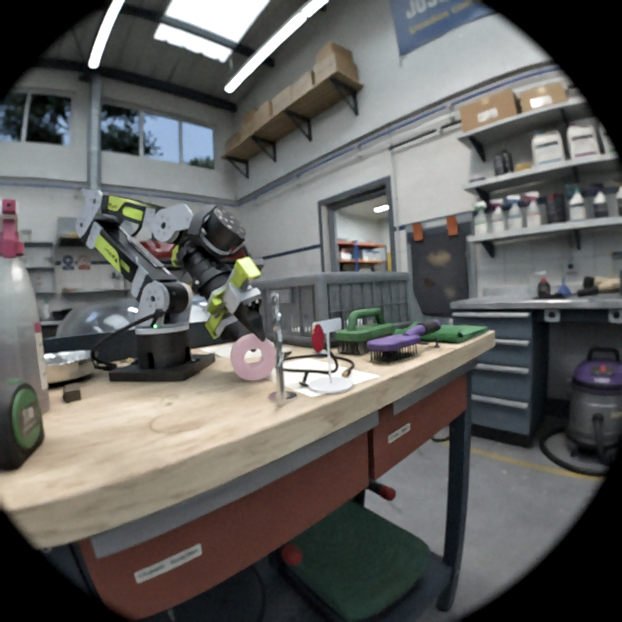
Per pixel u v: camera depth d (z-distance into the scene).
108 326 0.849
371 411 0.413
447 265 2.532
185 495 0.247
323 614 0.652
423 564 0.714
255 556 0.339
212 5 3.112
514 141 2.082
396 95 2.777
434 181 2.601
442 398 0.647
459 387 0.707
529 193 1.899
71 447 0.264
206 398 0.398
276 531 0.359
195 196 4.617
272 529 0.356
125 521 0.215
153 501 0.230
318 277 0.672
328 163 3.517
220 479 0.269
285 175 4.063
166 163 4.325
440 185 2.565
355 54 3.071
